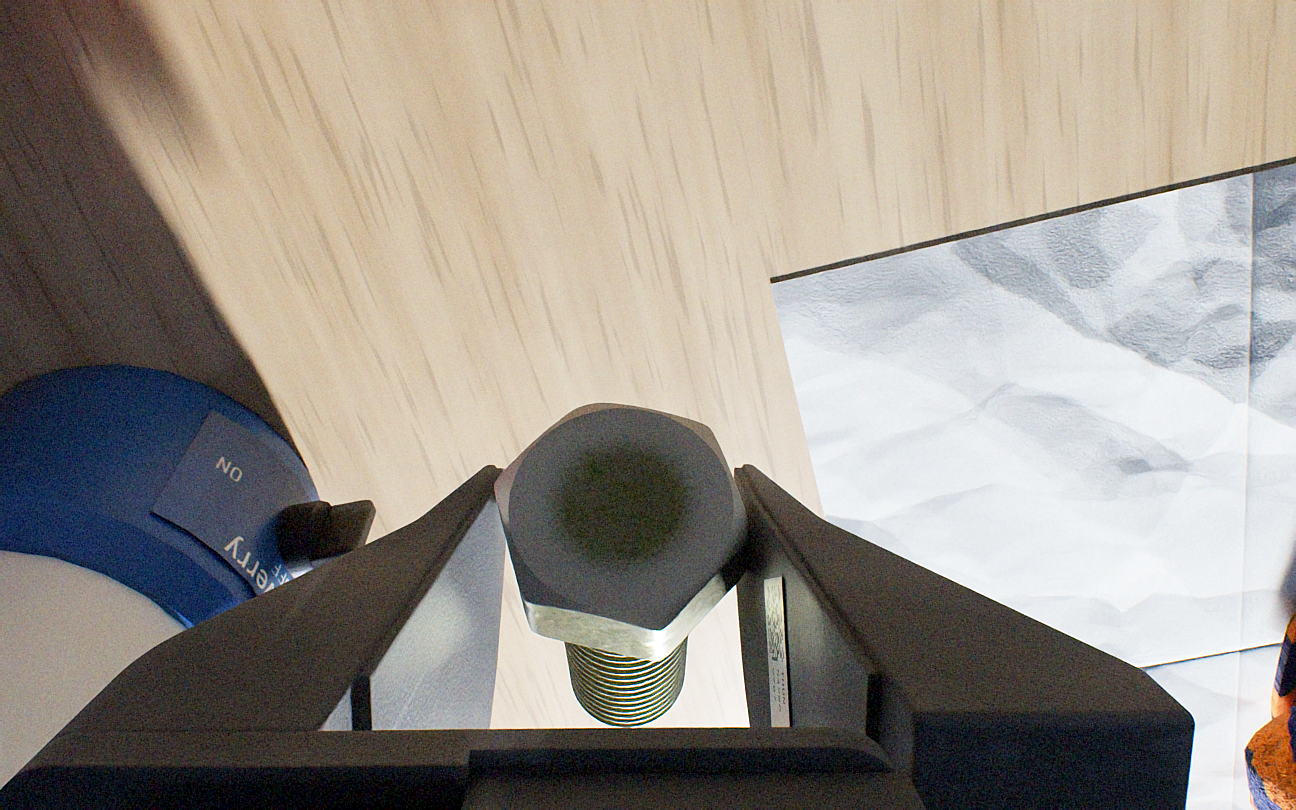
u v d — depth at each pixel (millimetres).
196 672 87
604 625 130
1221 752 346
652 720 180
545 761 75
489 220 252
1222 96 233
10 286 264
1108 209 247
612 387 276
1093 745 80
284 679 86
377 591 105
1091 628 318
